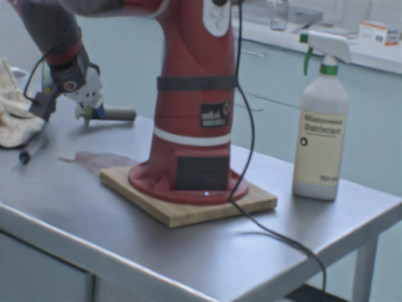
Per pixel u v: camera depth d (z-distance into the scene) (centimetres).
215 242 125.7
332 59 143.7
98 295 123.5
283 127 299.7
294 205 144.4
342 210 144.4
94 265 120.2
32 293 129.9
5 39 333.3
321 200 148.2
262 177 157.0
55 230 124.6
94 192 140.6
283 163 166.6
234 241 126.8
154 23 328.8
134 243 122.4
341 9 346.6
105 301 124.9
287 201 145.9
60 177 145.9
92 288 126.1
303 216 139.8
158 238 125.0
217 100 134.7
